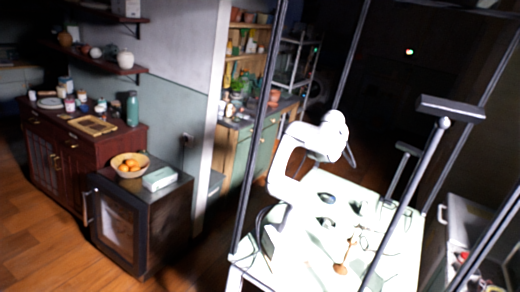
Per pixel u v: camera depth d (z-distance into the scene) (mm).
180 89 1816
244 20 2626
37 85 3537
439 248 1566
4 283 1739
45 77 3574
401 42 4978
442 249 1512
